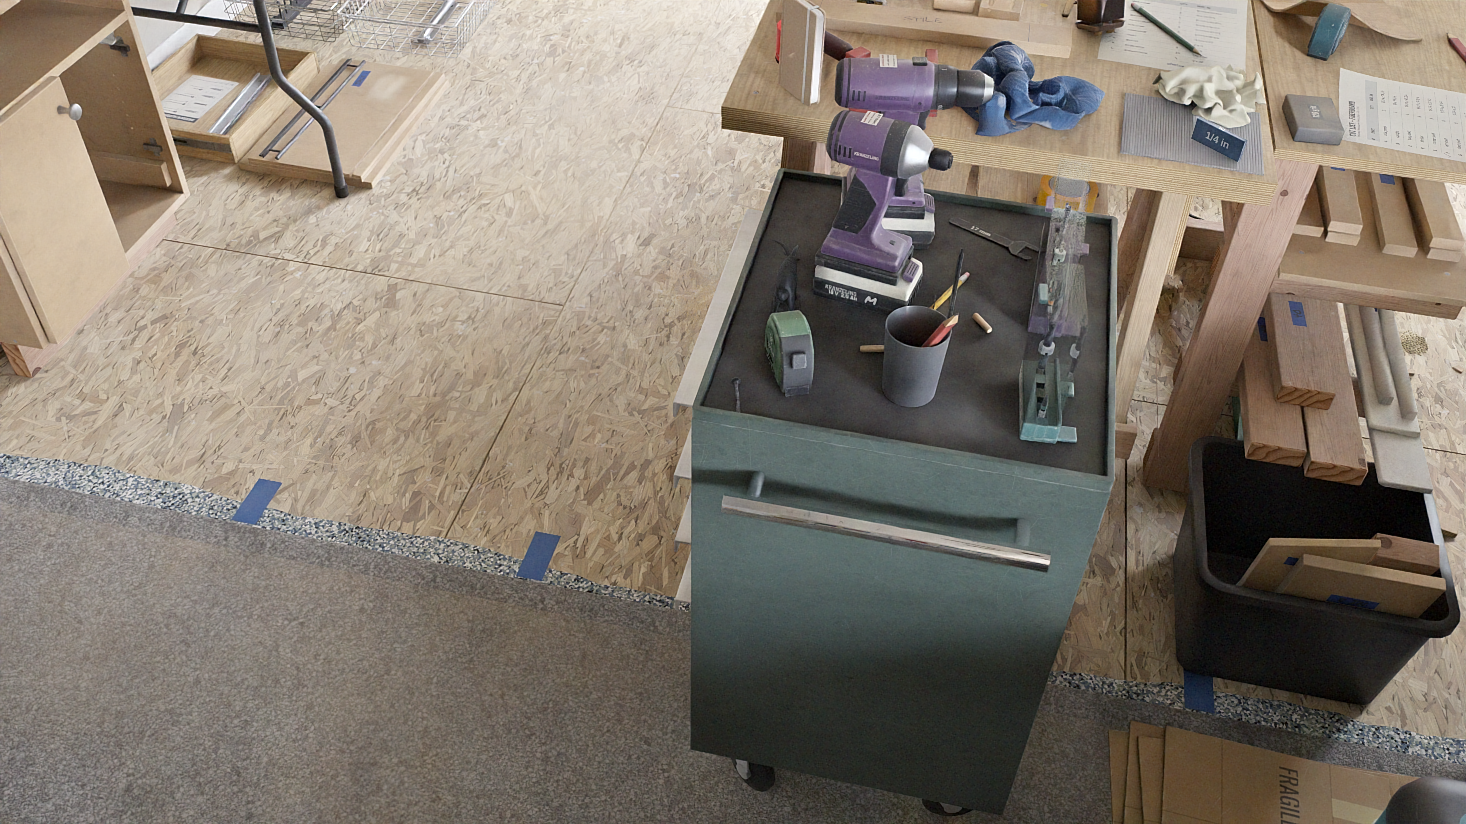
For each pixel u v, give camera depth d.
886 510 1.460
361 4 3.837
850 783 1.864
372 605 2.229
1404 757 2.062
